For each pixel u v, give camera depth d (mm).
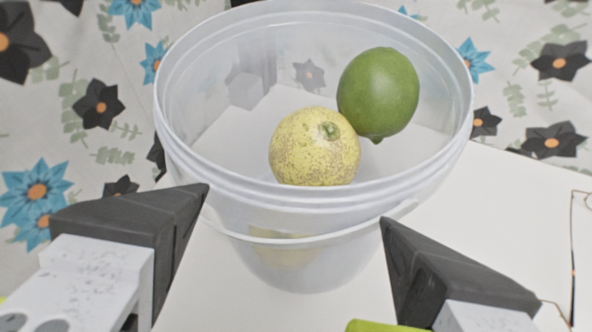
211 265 322
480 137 417
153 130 353
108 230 78
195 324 287
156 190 113
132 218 84
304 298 300
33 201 258
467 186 379
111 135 304
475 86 373
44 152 252
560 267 316
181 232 104
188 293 305
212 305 298
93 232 78
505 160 404
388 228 133
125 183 342
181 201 106
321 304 297
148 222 84
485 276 93
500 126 393
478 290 84
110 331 63
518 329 79
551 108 352
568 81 326
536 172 391
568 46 305
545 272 313
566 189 375
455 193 373
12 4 202
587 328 281
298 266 265
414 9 344
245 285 309
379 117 220
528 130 381
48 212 273
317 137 216
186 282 311
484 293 83
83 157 285
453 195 371
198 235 343
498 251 327
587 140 359
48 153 256
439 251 108
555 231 341
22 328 60
